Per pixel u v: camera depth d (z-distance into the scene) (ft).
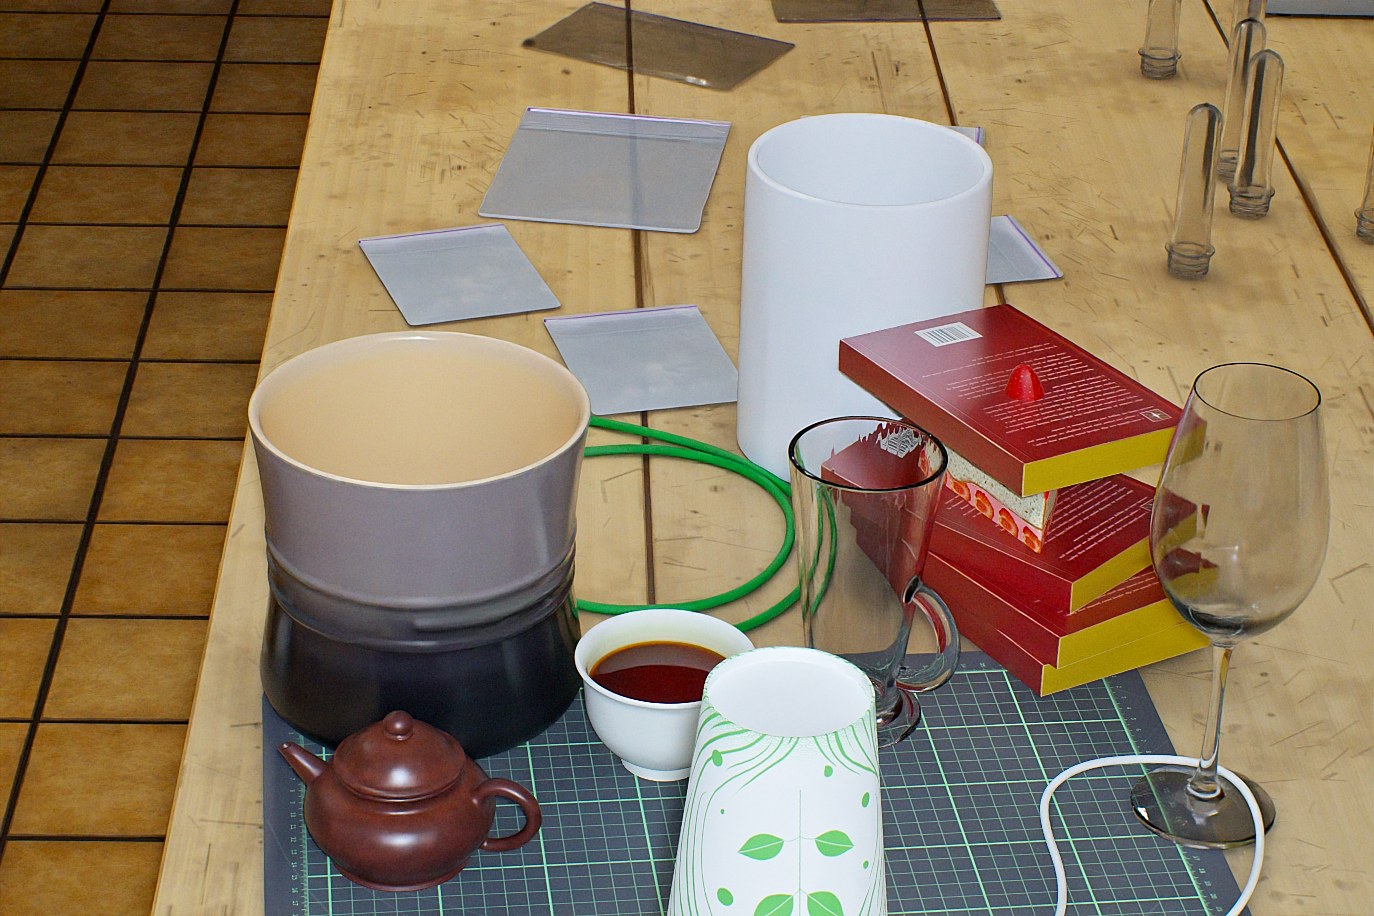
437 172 7.096
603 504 5.759
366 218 6.860
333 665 4.887
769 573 5.526
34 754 9.971
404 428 5.190
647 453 5.927
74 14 15.857
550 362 5.061
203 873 4.715
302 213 6.873
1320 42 8.015
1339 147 7.393
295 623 4.921
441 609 4.810
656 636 5.044
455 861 4.643
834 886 3.169
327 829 4.623
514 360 5.108
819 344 5.676
